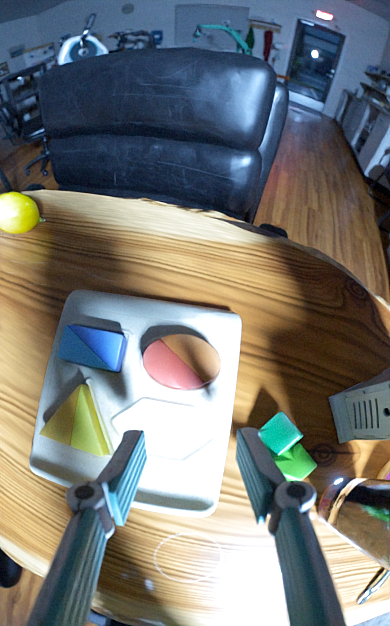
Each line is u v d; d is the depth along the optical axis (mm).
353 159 2050
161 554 135
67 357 178
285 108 270
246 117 251
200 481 159
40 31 2020
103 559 128
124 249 263
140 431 130
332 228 1375
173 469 163
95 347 181
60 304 232
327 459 170
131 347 197
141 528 146
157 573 124
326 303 239
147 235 273
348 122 2214
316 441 178
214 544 140
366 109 1509
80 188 461
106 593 107
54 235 275
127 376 189
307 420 187
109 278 246
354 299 243
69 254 261
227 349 197
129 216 287
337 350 216
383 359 210
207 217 288
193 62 200
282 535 55
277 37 1938
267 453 100
